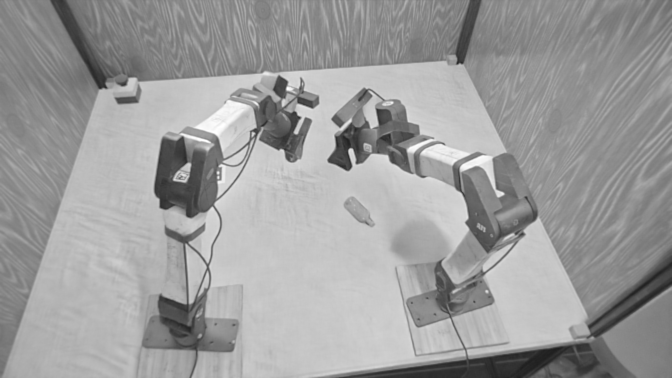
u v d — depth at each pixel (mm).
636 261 831
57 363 912
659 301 1184
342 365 920
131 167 1251
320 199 1192
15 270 963
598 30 875
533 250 1103
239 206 1172
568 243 1044
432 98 1464
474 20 1441
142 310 987
